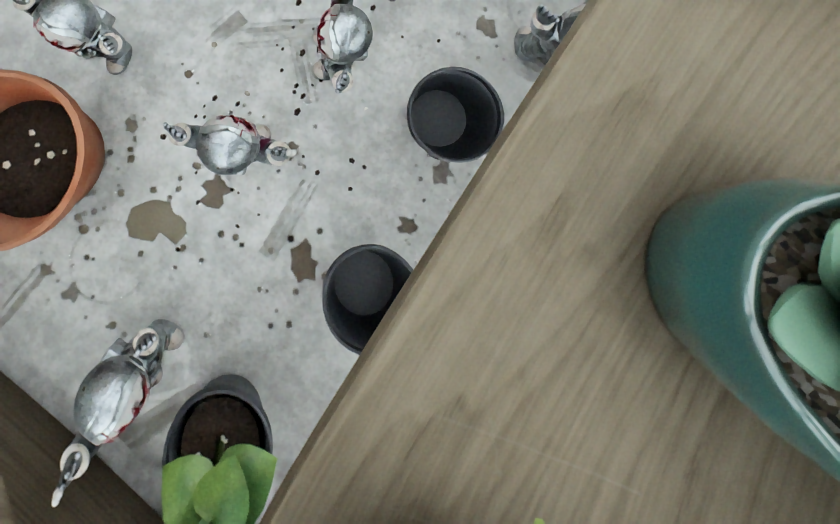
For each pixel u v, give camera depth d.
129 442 0.539
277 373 0.551
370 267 0.567
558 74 0.277
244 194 0.581
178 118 0.594
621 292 0.259
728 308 0.203
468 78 0.548
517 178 0.267
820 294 0.194
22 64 0.602
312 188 0.584
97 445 0.427
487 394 0.250
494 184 0.266
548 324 0.256
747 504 0.247
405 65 0.609
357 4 0.621
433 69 0.609
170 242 0.572
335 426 0.247
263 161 0.494
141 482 0.534
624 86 0.276
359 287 0.563
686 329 0.227
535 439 0.248
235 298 0.563
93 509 0.489
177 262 0.568
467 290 0.258
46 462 0.494
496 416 0.249
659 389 0.252
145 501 0.532
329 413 0.253
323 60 0.556
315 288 0.566
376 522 0.241
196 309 0.561
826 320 0.191
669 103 0.275
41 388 0.546
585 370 0.253
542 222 0.264
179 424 0.492
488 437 0.247
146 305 0.560
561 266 0.260
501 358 0.253
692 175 0.269
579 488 0.245
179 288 0.564
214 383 0.519
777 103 0.276
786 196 0.209
